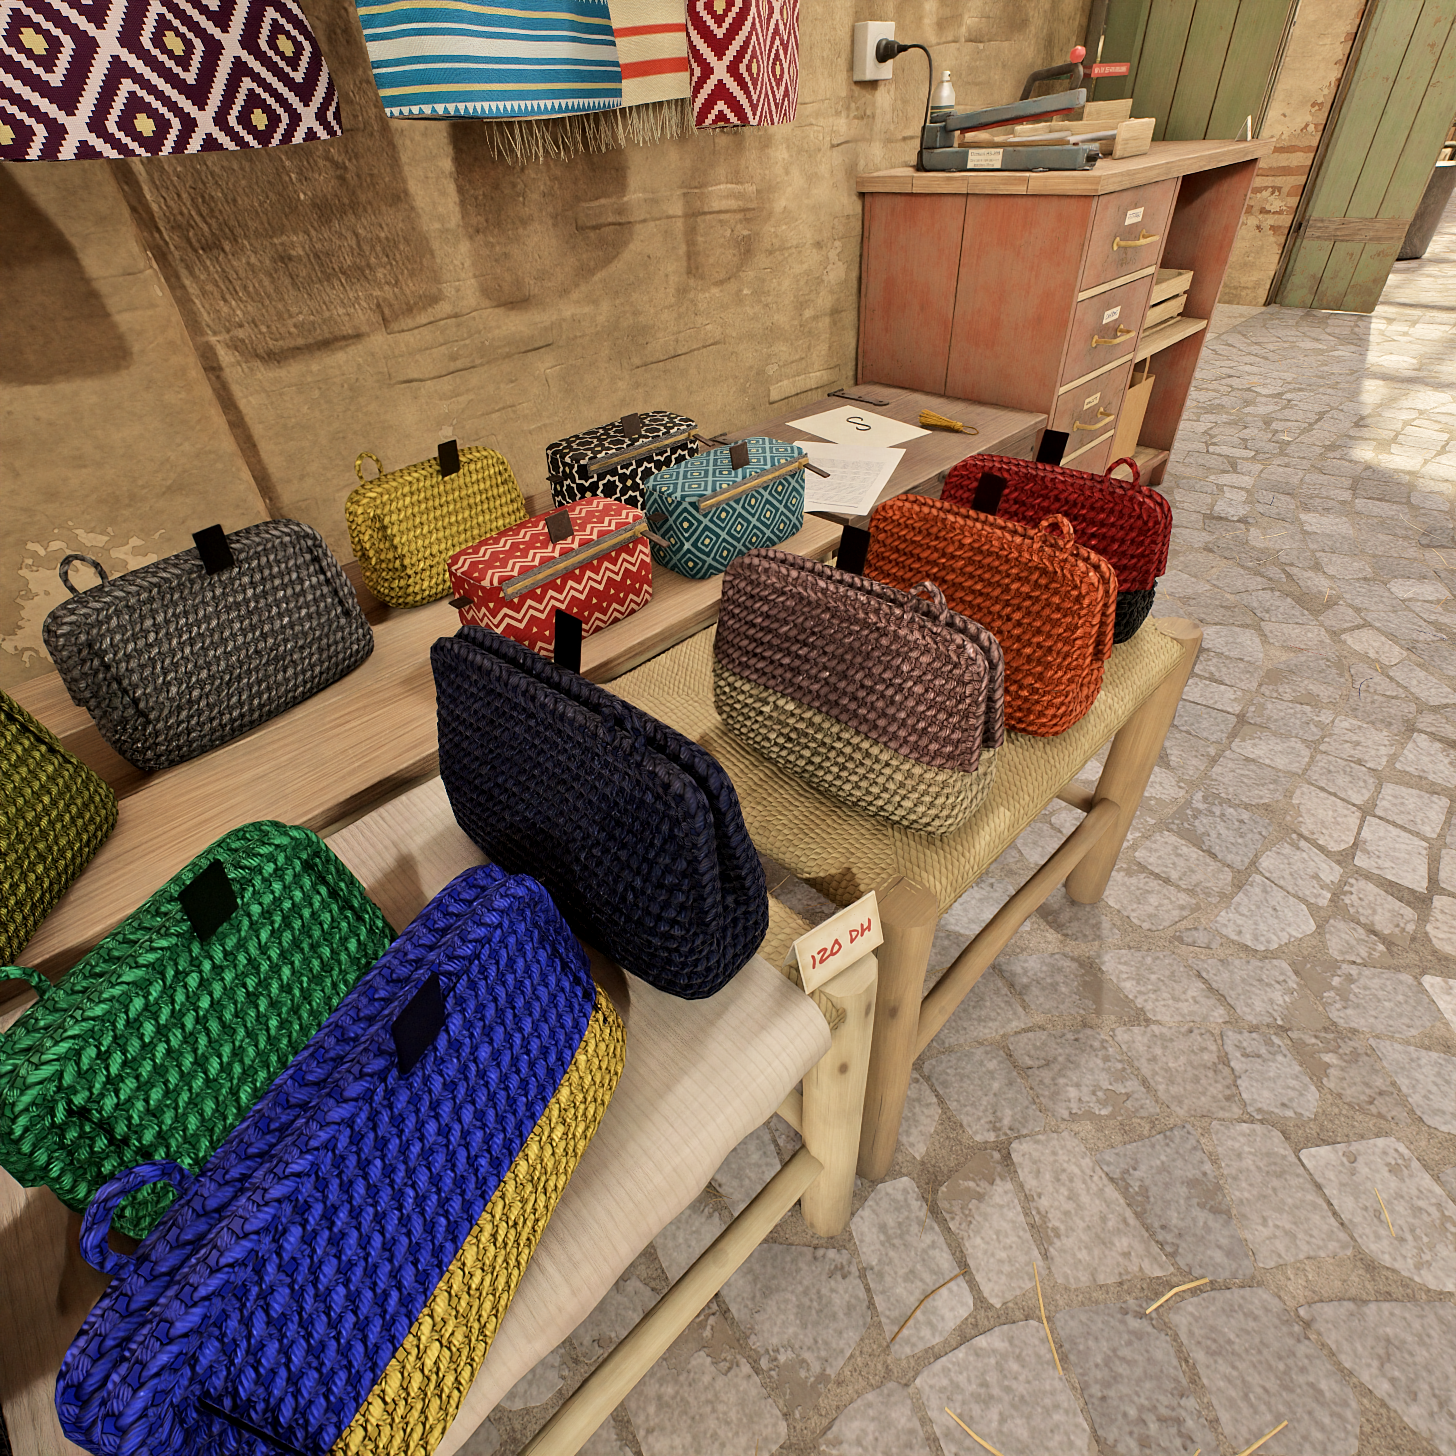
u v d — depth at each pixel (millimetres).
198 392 920
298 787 707
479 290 1162
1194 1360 701
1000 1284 752
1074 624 634
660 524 955
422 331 1130
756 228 1476
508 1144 357
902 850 613
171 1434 244
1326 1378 686
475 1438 686
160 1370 237
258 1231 263
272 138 661
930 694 544
